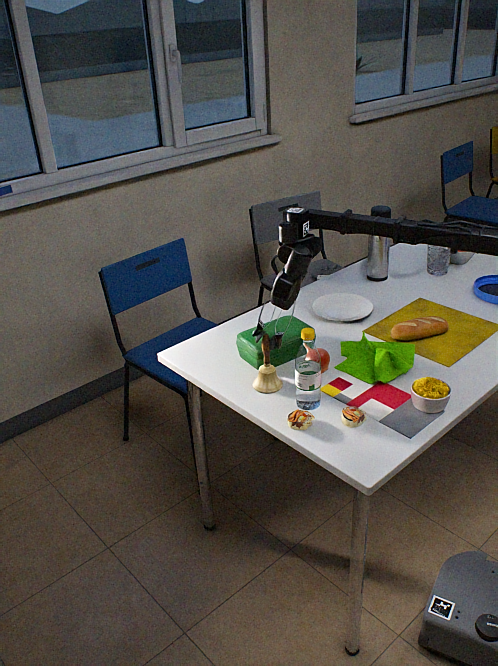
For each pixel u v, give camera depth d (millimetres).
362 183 3695
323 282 2163
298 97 3091
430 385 1459
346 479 1301
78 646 1743
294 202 2861
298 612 1811
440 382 1478
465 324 1838
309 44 3017
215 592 1888
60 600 1885
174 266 2410
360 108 3484
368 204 3810
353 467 1312
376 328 1843
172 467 2413
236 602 1852
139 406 2791
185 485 2319
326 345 1774
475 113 4314
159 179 2692
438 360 1667
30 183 2325
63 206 2425
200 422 1883
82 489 2324
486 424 2551
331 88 3231
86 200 2485
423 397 1436
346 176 3569
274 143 3088
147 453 2495
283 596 1863
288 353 1682
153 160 2665
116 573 1969
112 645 1742
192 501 2242
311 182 3379
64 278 2539
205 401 2801
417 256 2334
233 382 1627
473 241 1210
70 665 1691
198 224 2932
